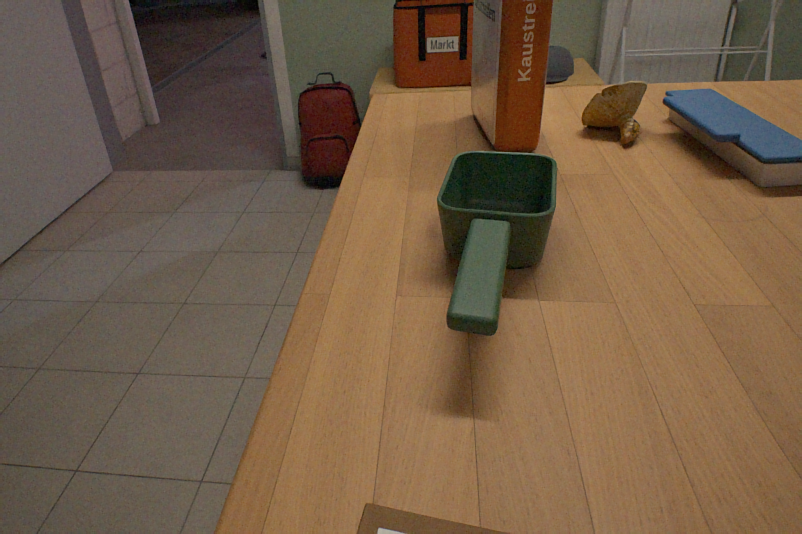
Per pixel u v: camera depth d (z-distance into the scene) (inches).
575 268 14.00
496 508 8.71
